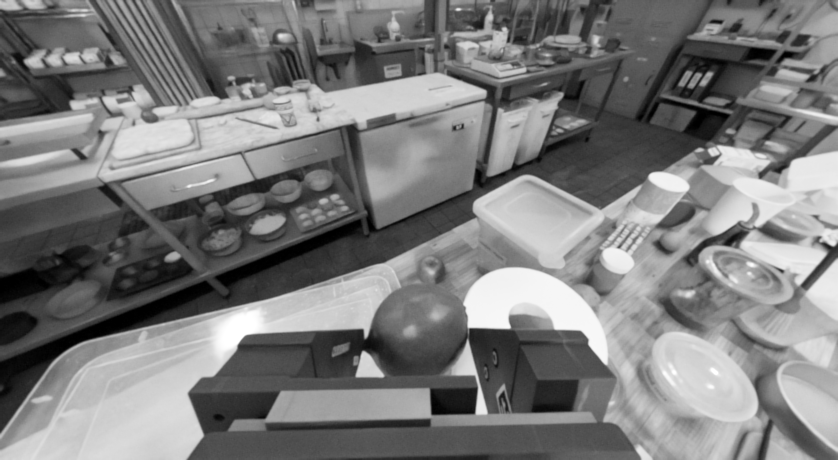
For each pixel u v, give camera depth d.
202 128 1.240
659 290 0.598
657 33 3.055
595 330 0.303
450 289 0.579
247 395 0.069
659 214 0.646
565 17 4.153
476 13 3.799
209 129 1.231
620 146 3.004
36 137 1.177
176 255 1.489
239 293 1.619
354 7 3.024
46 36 2.051
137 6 1.808
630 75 3.410
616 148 2.971
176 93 2.124
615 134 3.236
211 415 0.071
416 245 1.903
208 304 1.565
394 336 0.149
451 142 1.855
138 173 0.999
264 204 1.813
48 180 0.922
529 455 0.056
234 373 0.078
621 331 0.509
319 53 2.779
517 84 1.874
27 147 0.924
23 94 2.145
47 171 0.966
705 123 3.086
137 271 1.432
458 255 0.650
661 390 0.398
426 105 1.564
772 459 0.369
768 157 0.895
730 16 2.847
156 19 1.852
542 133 2.417
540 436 0.059
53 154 1.060
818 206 0.809
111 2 1.715
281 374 0.078
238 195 2.333
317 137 1.298
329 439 0.058
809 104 1.630
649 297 0.585
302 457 0.055
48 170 0.971
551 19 4.332
